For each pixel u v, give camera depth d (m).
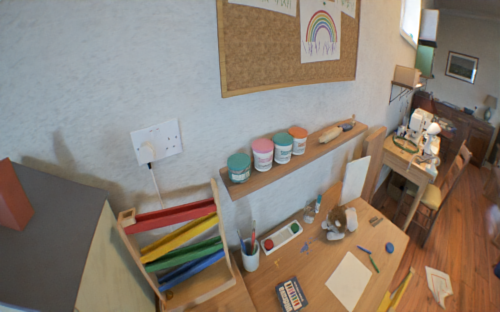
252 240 0.655
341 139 0.701
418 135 1.365
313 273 0.624
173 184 0.487
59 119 0.252
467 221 1.162
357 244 0.697
